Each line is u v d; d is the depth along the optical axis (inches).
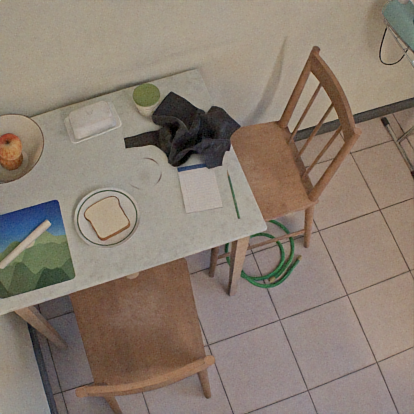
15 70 64.60
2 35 59.07
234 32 72.27
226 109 87.71
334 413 83.46
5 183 67.27
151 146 69.36
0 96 67.52
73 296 72.96
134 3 62.05
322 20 75.73
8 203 66.15
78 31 62.86
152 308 72.35
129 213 65.17
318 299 91.21
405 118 106.05
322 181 74.26
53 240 64.08
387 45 86.22
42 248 63.66
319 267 93.52
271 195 79.08
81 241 64.14
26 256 63.24
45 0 57.06
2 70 63.78
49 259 63.11
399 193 99.26
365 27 80.20
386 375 85.80
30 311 66.90
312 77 87.64
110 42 66.31
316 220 97.07
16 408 63.80
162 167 68.13
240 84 83.05
